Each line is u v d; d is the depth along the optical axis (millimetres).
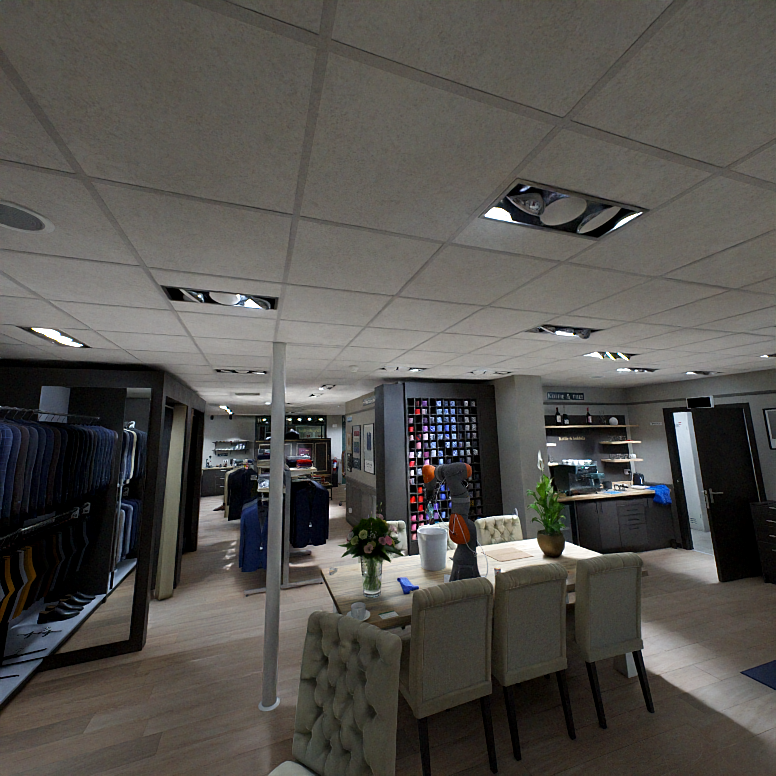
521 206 1196
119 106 866
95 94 837
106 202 1204
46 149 990
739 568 4688
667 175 1136
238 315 2313
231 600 4282
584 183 1157
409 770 2100
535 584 2326
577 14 698
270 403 8256
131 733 2430
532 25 713
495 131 950
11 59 766
